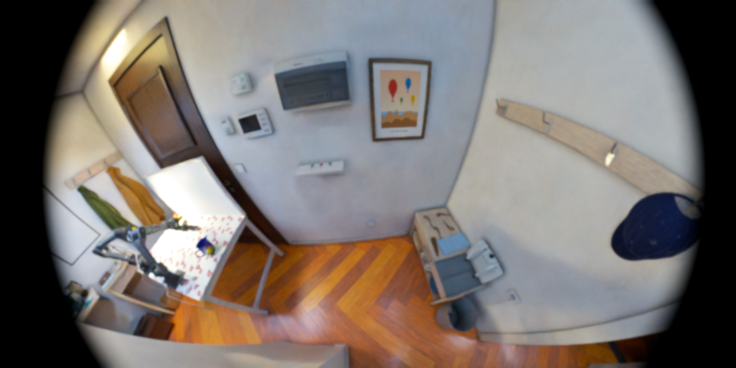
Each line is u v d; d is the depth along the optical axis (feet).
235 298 2.921
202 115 1.723
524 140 1.609
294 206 3.621
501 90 1.813
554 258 1.094
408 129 2.642
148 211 1.983
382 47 1.725
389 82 2.067
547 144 1.241
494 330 1.828
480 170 2.758
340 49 1.679
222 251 2.107
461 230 3.587
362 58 1.807
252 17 1.075
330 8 1.264
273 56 1.539
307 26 1.376
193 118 1.686
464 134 2.851
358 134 2.625
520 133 1.660
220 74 1.434
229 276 3.469
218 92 1.598
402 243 4.971
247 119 1.988
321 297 3.453
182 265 1.583
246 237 4.409
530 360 1.224
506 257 1.998
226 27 1.024
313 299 3.381
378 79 2.021
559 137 1.030
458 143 2.989
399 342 2.461
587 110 0.642
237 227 2.684
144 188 1.969
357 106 2.293
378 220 4.436
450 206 4.155
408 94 2.219
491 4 1.165
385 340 2.526
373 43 1.676
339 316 3.040
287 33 1.376
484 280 2.260
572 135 0.861
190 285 1.342
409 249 4.752
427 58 1.863
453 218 4.003
